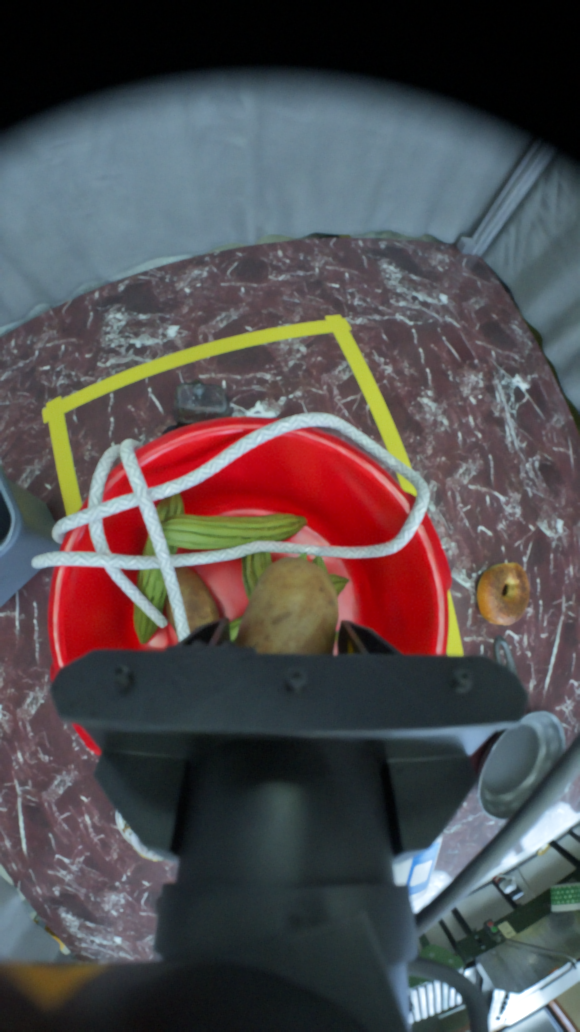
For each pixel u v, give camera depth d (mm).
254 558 324
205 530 297
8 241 193
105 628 337
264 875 50
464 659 69
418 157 175
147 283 344
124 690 63
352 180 227
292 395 379
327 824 58
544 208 176
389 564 330
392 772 80
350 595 407
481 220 278
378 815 66
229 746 75
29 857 435
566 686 441
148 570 320
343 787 65
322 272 353
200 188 220
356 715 59
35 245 220
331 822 58
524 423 392
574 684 442
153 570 320
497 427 391
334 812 60
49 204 173
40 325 342
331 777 66
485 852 60
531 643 429
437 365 378
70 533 253
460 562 411
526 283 316
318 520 386
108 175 165
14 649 398
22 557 321
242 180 217
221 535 309
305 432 253
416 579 295
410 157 178
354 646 113
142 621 353
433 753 81
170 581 290
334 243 344
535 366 379
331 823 58
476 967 794
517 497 404
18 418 362
